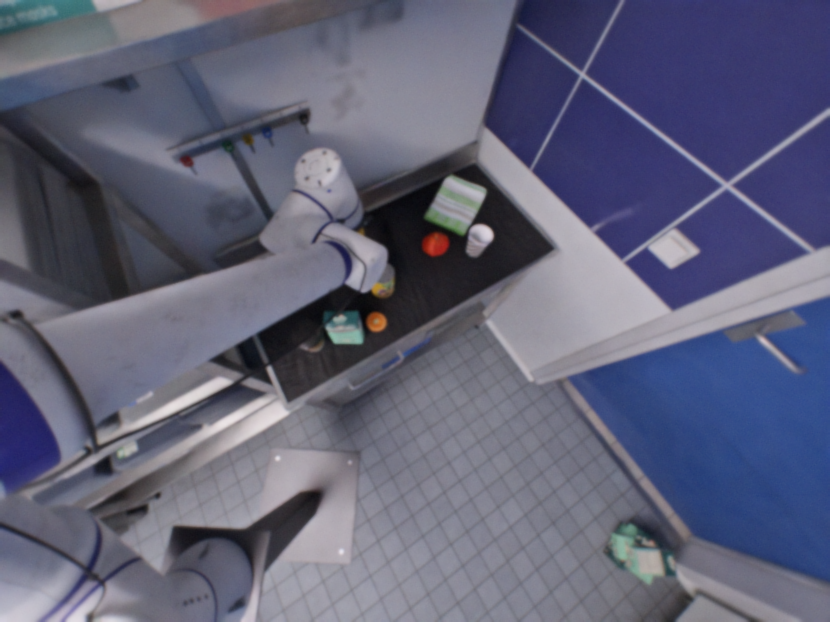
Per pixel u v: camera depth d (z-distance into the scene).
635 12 0.663
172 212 0.814
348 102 0.824
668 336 0.939
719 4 0.559
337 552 1.457
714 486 1.266
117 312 0.247
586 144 0.890
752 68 0.561
